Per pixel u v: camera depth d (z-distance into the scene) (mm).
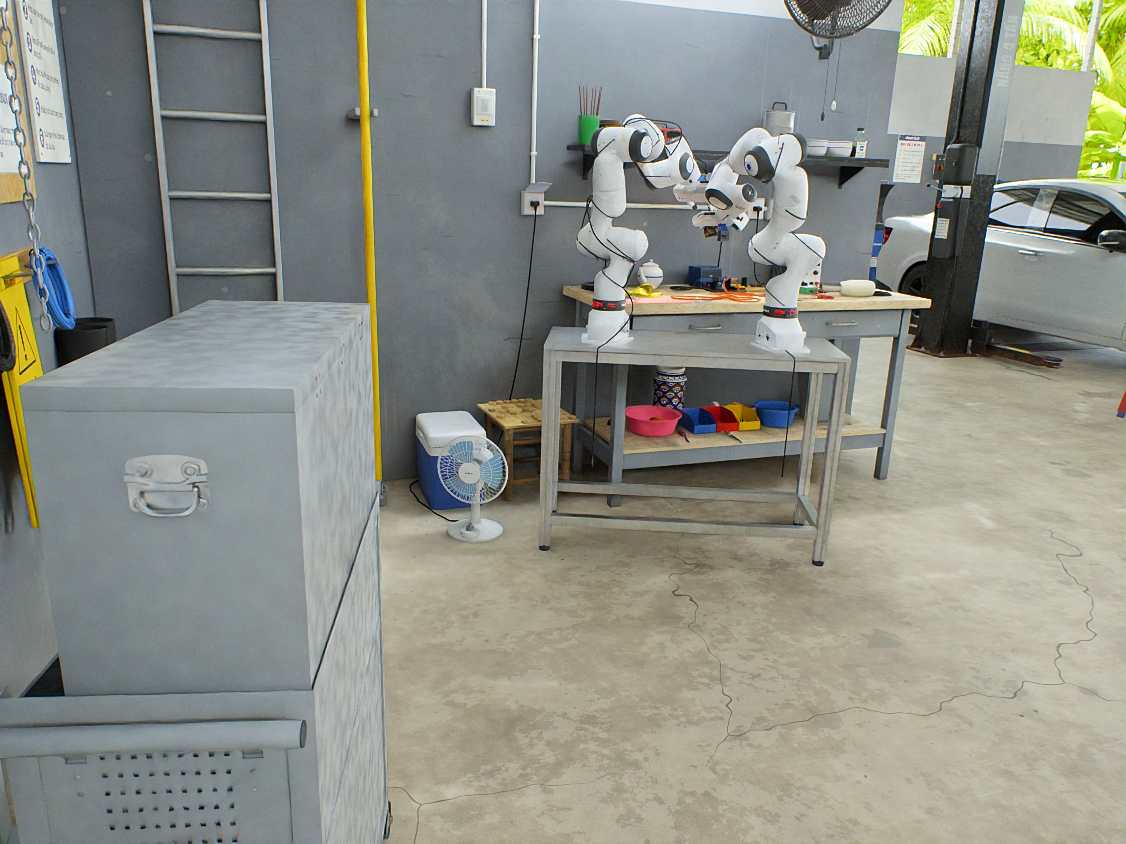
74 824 951
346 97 3263
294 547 892
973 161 6528
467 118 3434
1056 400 5634
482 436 3401
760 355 2840
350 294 3468
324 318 1255
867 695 2271
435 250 3535
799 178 2702
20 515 2066
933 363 6717
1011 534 3382
